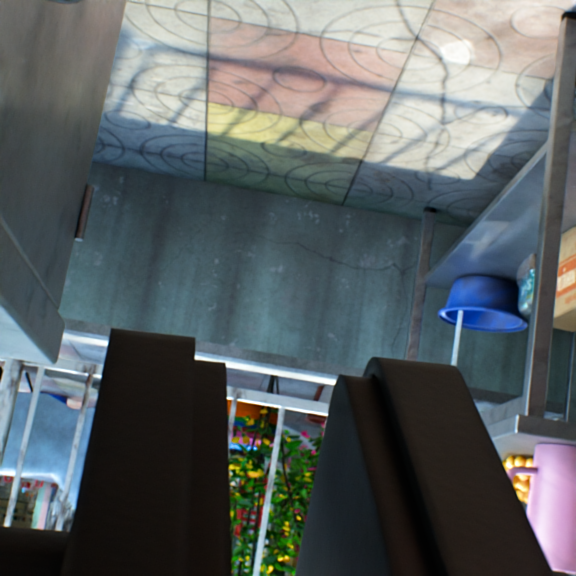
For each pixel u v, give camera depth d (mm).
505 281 2541
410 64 1986
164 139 2583
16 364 2714
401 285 2827
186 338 59
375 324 2793
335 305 2796
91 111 834
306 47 1986
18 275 641
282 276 2802
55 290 813
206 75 2179
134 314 2739
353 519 53
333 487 59
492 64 1935
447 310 2549
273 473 2721
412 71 2013
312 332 2771
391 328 2794
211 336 2743
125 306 2742
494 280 2534
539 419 1520
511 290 2542
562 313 2067
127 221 2799
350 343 2774
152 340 58
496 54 1895
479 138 2274
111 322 2728
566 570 1491
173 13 1937
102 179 2821
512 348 2812
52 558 51
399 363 60
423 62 1970
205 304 2763
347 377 60
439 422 54
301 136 2423
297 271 2809
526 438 1555
